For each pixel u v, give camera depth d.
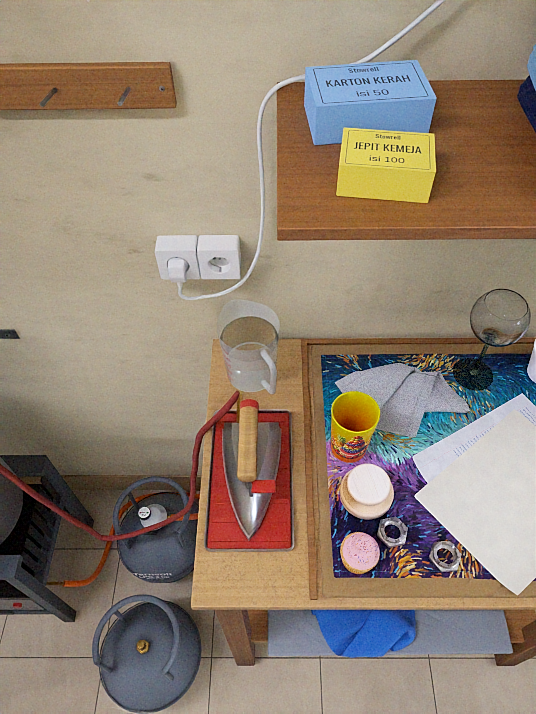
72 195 0.932
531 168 0.656
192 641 1.468
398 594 0.894
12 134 0.844
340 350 1.179
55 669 1.565
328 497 0.989
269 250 1.029
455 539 0.942
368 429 0.924
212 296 1.072
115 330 1.215
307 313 1.168
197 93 0.792
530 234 0.605
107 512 1.829
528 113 0.710
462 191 0.633
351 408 1.004
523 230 0.601
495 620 1.393
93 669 1.564
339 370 1.148
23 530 1.509
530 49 0.743
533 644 1.326
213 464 1.036
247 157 0.874
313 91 0.666
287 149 0.684
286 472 1.025
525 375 1.135
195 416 1.504
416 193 0.612
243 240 1.010
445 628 1.384
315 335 1.226
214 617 1.639
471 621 1.392
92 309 1.160
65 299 1.136
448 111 0.728
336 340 1.199
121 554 1.618
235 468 0.970
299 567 0.931
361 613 1.385
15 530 1.509
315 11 0.707
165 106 0.791
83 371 1.338
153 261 1.051
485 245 1.017
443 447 1.041
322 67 0.699
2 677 1.555
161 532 1.570
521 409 1.088
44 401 1.446
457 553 0.910
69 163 0.884
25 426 1.550
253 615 1.418
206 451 1.058
